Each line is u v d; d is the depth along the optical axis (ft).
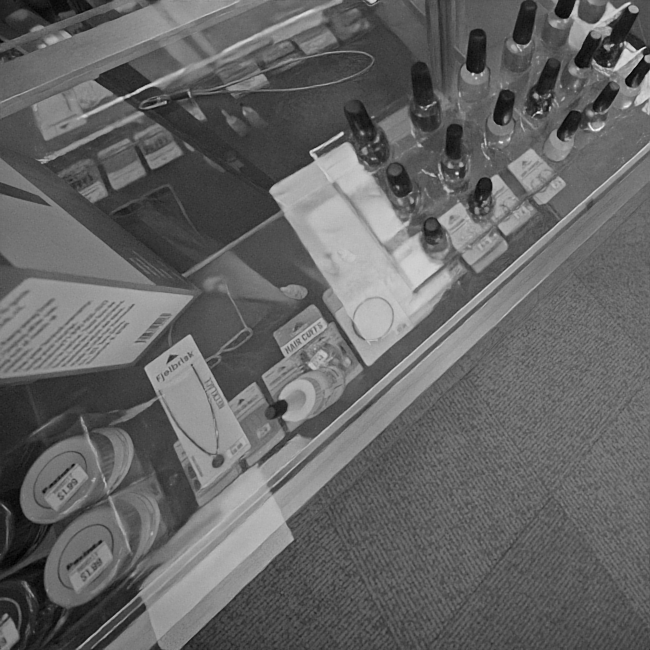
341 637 2.845
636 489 3.383
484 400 3.576
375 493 3.218
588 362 3.791
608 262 4.244
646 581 3.125
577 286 4.102
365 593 2.956
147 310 0.906
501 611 2.977
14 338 0.662
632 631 2.992
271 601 2.894
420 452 3.365
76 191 1.134
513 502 3.271
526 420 3.536
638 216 4.514
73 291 0.713
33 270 0.630
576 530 3.227
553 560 3.132
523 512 3.248
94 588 0.723
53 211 0.894
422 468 3.318
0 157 0.988
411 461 3.332
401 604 2.947
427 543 3.111
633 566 3.159
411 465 3.320
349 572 2.998
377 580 2.993
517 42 1.050
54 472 0.789
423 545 3.104
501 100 0.957
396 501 3.208
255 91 1.338
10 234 0.681
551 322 3.923
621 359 3.829
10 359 0.676
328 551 3.040
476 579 3.044
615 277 4.179
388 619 2.906
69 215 0.934
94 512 0.767
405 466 3.314
